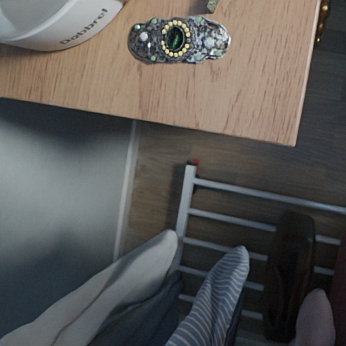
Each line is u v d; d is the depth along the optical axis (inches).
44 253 39.64
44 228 38.84
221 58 15.69
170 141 55.79
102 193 50.03
